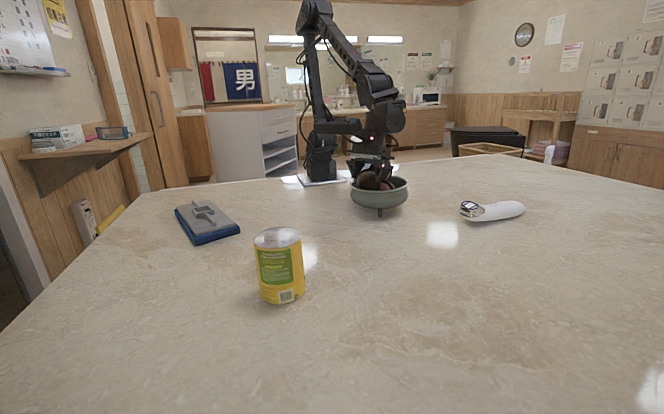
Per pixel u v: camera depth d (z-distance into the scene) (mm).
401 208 860
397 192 767
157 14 3555
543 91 4078
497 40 4695
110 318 472
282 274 469
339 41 838
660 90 2672
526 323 429
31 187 1206
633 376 346
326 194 1003
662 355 371
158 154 2882
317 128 715
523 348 388
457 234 695
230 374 369
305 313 466
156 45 3115
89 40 1790
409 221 773
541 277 529
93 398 346
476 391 336
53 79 1436
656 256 578
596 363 364
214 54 6319
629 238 647
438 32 5439
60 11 1562
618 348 383
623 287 495
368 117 764
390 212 835
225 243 697
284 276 472
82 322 465
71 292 540
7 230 1035
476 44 5118
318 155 1108
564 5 3684
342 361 380
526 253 606
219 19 4485
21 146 1172
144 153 2820
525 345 393
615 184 987
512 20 4398
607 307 453
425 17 5296
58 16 1538
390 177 883
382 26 5145
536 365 364
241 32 6315
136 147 3070
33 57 1293
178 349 408
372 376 359
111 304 504
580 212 786
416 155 5036
